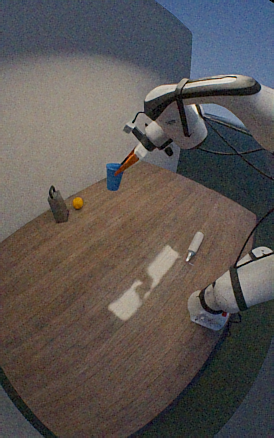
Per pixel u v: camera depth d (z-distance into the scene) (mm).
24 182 788
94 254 725
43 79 481
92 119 916
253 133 144
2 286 541
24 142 651
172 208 977
